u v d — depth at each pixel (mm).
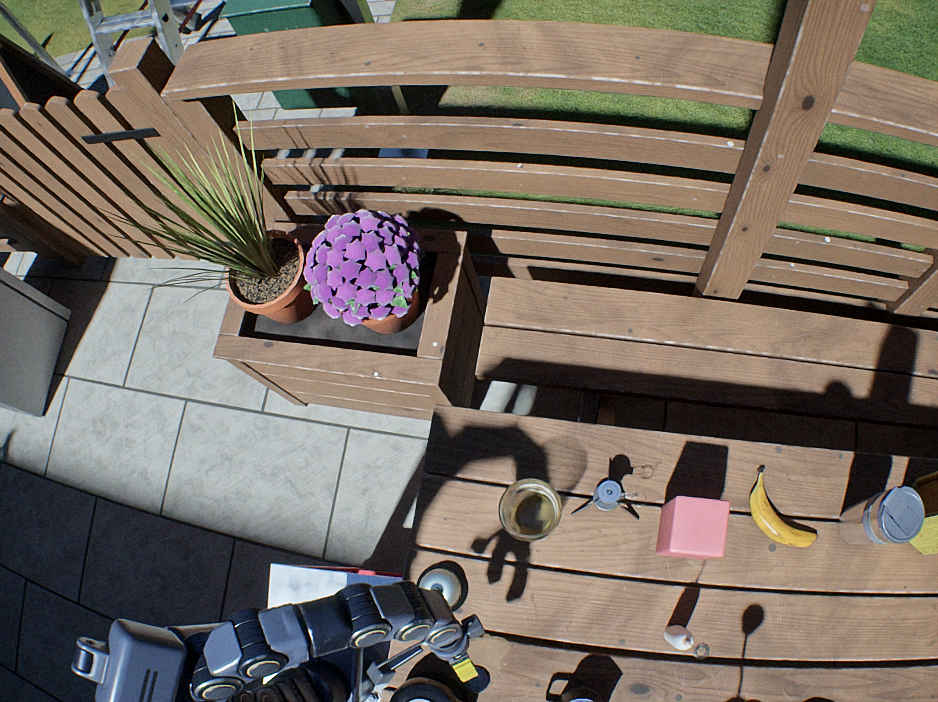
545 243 1620
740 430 1700
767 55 906
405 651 699
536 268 1769
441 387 1441
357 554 1782
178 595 1829
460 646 732
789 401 1281
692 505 798
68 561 1932
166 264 2242
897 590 846
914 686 780
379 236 1221
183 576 1846
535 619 955
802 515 927
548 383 1397
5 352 1917
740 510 952
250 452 1940
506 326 1464
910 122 823
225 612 1788
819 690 823
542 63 968
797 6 655
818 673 834
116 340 2180
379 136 1288
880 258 1301
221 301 2139
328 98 1816
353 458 1876
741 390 1310
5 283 1900
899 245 1770
